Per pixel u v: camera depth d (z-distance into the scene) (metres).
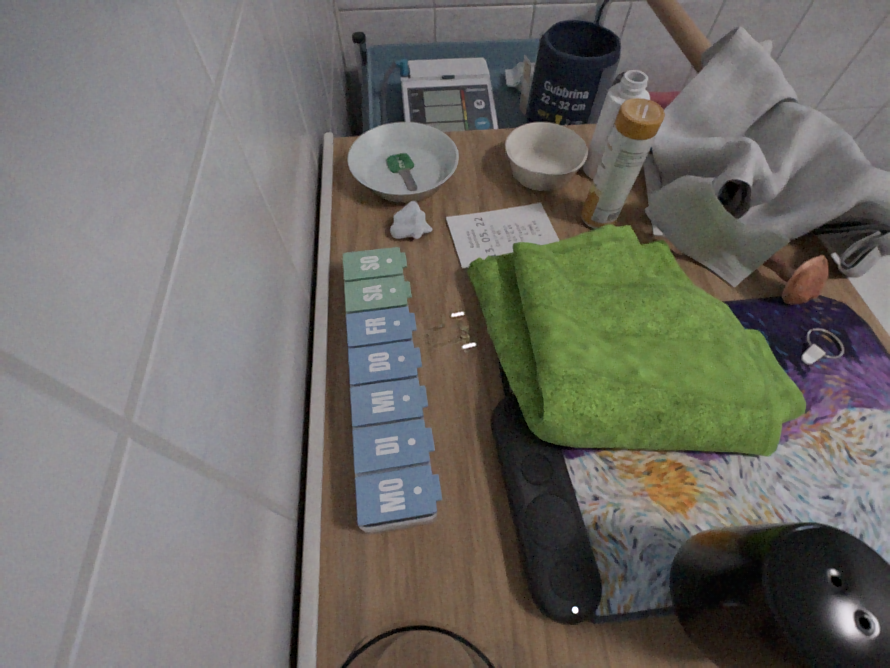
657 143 0.359
